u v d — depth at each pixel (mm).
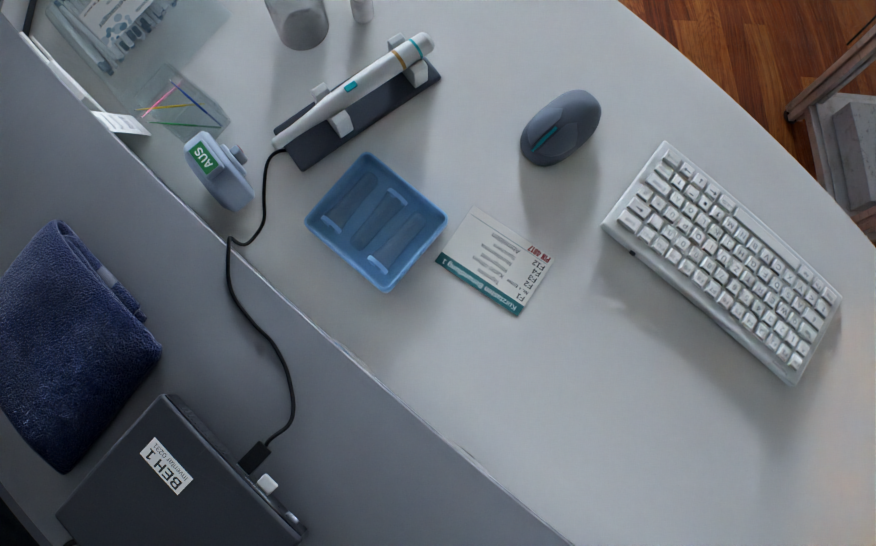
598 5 833
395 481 628
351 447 633
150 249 661
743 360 764
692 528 734
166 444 594
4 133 682
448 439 679
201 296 654
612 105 811
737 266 763
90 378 618
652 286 777
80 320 626
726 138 806
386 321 771
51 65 713
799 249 785
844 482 739
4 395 612
